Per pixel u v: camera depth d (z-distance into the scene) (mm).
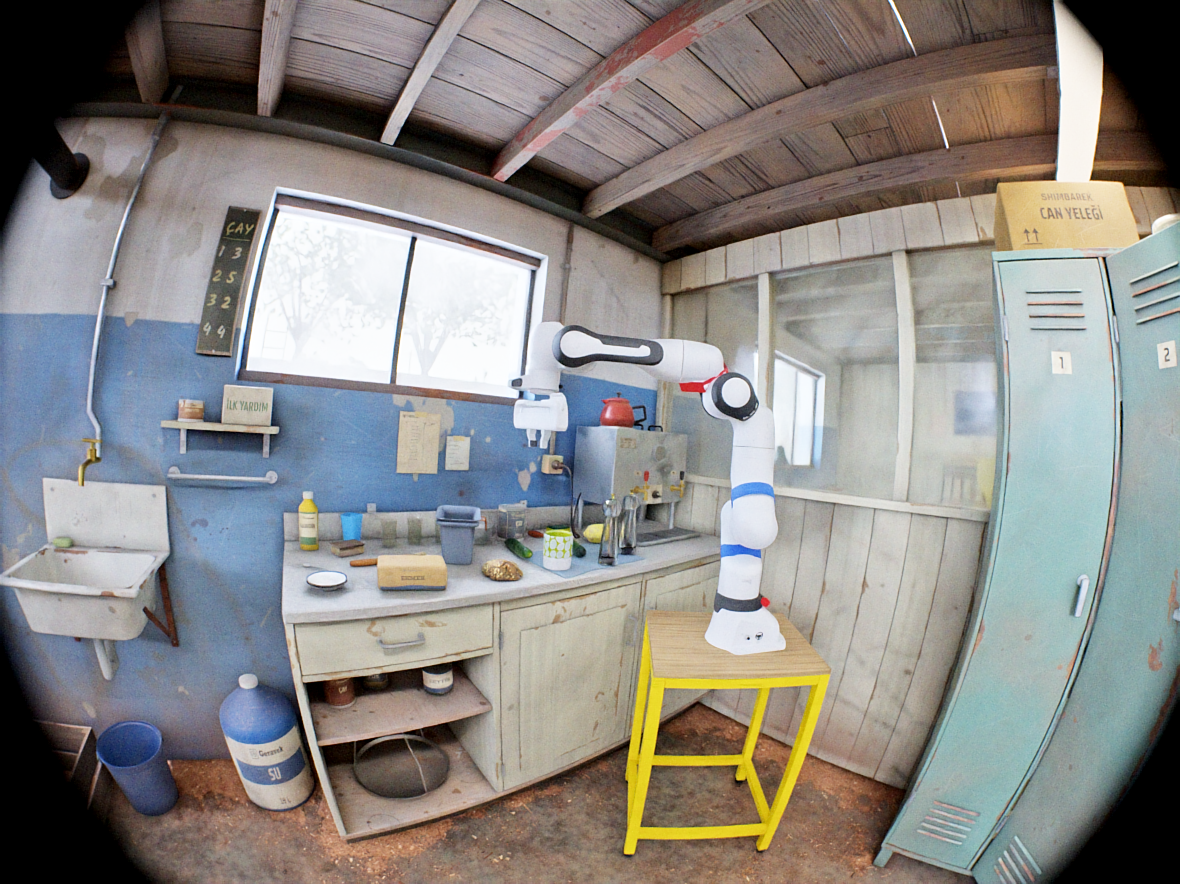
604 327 1893
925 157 969
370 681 968
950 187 1094
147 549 768
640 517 2003
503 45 831
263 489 1044
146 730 619
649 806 1104
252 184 910
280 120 856
